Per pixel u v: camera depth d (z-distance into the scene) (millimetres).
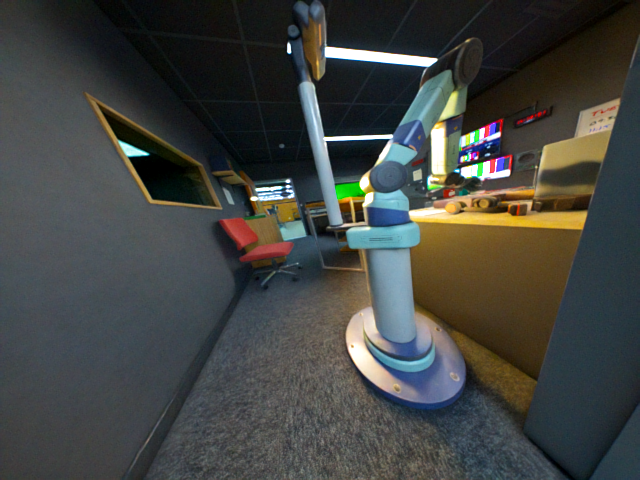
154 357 546
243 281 1528
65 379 353
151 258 655
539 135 1761
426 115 384
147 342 539
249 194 2718
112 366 435
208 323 865
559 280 389
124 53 902
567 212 425
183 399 586
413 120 395
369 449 411
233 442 461
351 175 4133
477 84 1888
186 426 515
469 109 2253
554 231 372
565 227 353
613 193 201
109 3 813
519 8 1121
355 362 609
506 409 447
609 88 1351
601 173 204
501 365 557
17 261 342
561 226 358
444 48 1347
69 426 339
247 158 3116
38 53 500
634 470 245
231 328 960
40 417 311
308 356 700
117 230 561
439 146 507
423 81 404
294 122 2120
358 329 767
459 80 364
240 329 939
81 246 452
